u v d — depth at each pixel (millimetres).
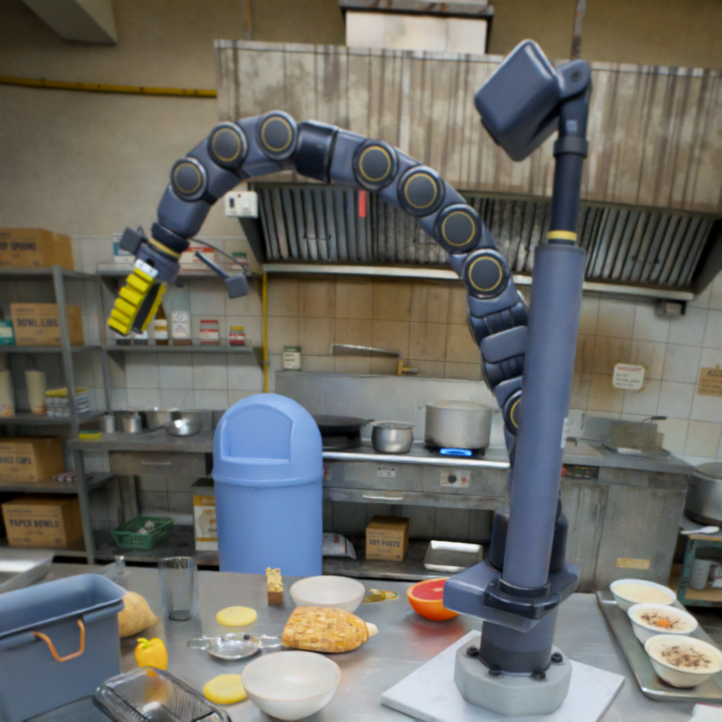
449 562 3345
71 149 2920
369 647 1031
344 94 2187
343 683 921
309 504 2575
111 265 3136
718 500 3054
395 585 1289
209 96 2821
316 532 2671
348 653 1008
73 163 2944
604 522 3015
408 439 2933
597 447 3163
